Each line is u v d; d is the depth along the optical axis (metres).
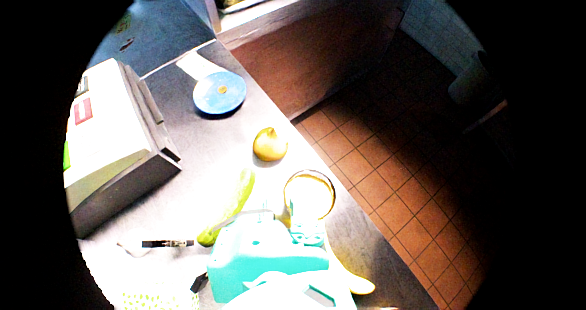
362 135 1.426
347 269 0.355
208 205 0.387
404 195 1.285
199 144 0.431
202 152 0.425
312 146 1.385
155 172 0.354
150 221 0.372
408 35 1.848
